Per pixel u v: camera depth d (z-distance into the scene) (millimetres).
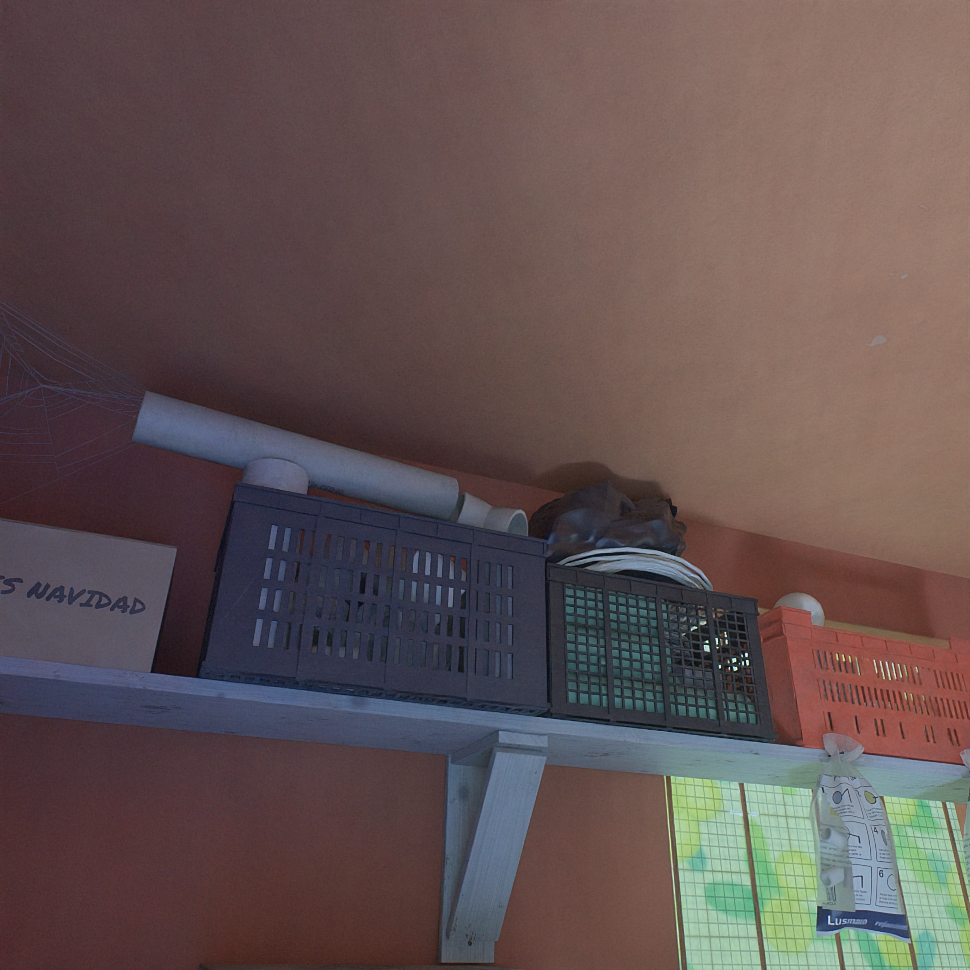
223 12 953
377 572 1350
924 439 1734
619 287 1345
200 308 1414
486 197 1185
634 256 1282
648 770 1693
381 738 1463
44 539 1229
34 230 1262
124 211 1224
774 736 1522
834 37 963
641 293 1356
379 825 1489
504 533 1471
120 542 1268
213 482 1663
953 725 1742
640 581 1571
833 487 1928
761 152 1107
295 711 1291
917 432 1711
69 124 1092
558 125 1077
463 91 1036
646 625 1535
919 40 964
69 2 946
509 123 1075
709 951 1776
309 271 1328
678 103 1044
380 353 1514
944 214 1195
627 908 1590
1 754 1323
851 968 1888
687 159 1119
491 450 1813
